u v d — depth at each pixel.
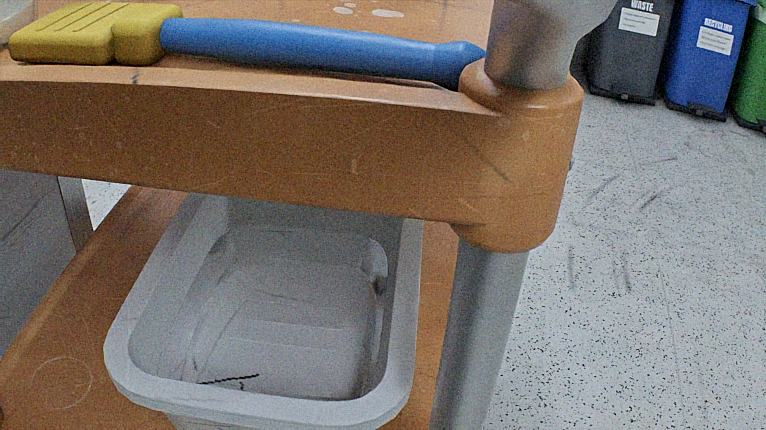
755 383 1.225
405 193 0.241
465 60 0.253
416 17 0.364
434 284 0.690
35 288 0.775
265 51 0.272
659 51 2.414
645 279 1.557
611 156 2.123
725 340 1.356
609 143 2.207
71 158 0.256
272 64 0.280
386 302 0.559
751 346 1.332
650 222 1.784
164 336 0.504
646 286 1.533
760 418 1.132
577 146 2.170
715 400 1.195
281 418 0.395
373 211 0.249
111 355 0.427
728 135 2.370
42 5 0.400
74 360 0.561
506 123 0.219
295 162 0.240
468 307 0.282
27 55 0.281
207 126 0.237
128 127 0.243
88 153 0.253
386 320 0.520
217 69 0.284
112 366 0.419
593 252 1.650
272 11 0.365
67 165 0.258
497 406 1.209
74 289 0.648
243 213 0.644
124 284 0.662
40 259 0.781
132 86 0.232
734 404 1.179
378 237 0.637
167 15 0.288
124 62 0.283
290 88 0.227
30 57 0.281
